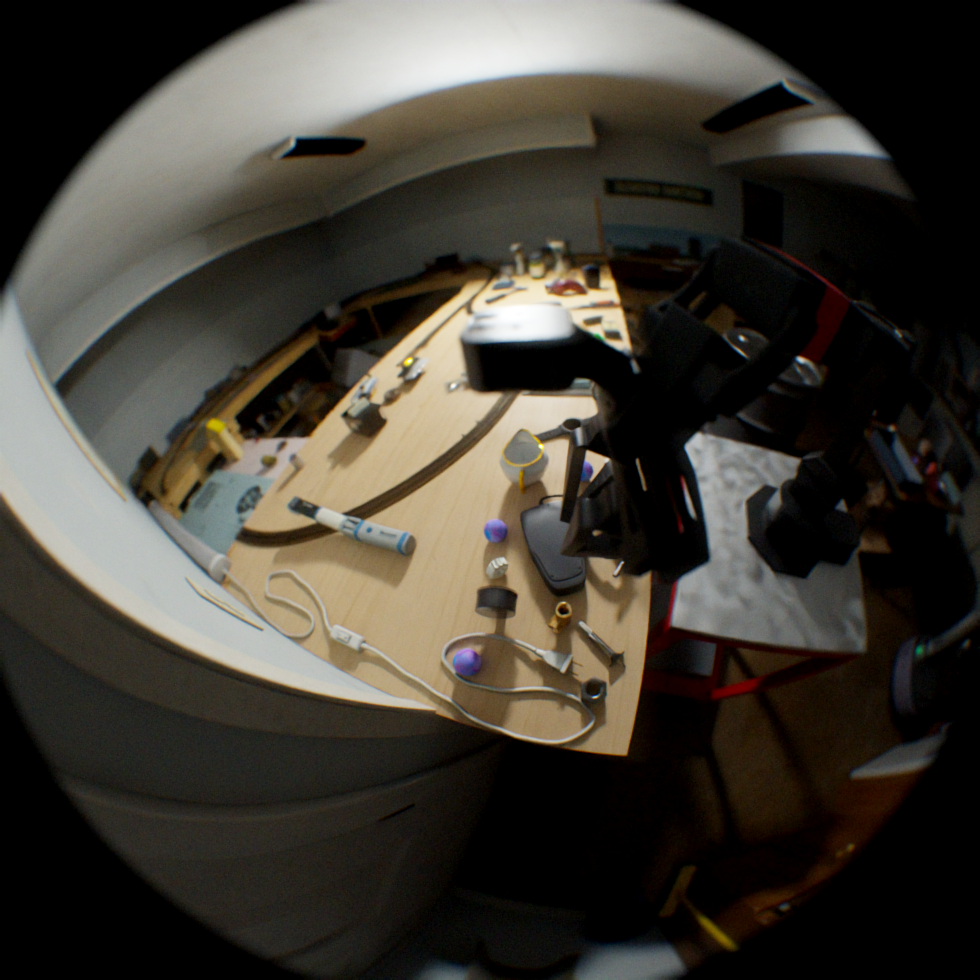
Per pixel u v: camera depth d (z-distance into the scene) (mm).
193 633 97
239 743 93
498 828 736
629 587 383
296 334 2346
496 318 123
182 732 62
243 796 78
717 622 359
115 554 98
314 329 2167
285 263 2221
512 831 719
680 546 109
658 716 936
